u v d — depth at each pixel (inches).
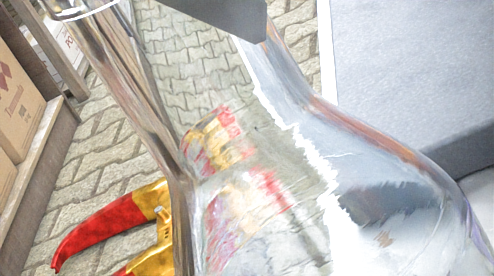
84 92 144.43
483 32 22.22
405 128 20.61
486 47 21.60
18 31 133.32
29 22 140.46
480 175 19.64
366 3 26.96
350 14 26.91
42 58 151.80
